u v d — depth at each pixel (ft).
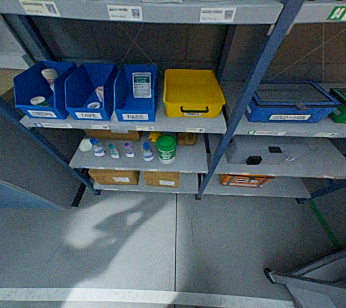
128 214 3.734
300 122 1.895
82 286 2.907
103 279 2.964
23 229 3.515
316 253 3.284
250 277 3.006
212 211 3.800
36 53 2.495
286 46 2.262
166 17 1.014
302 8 0.967
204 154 2.984
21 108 1.820
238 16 0.998
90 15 1.028
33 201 2.968
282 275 2.565
